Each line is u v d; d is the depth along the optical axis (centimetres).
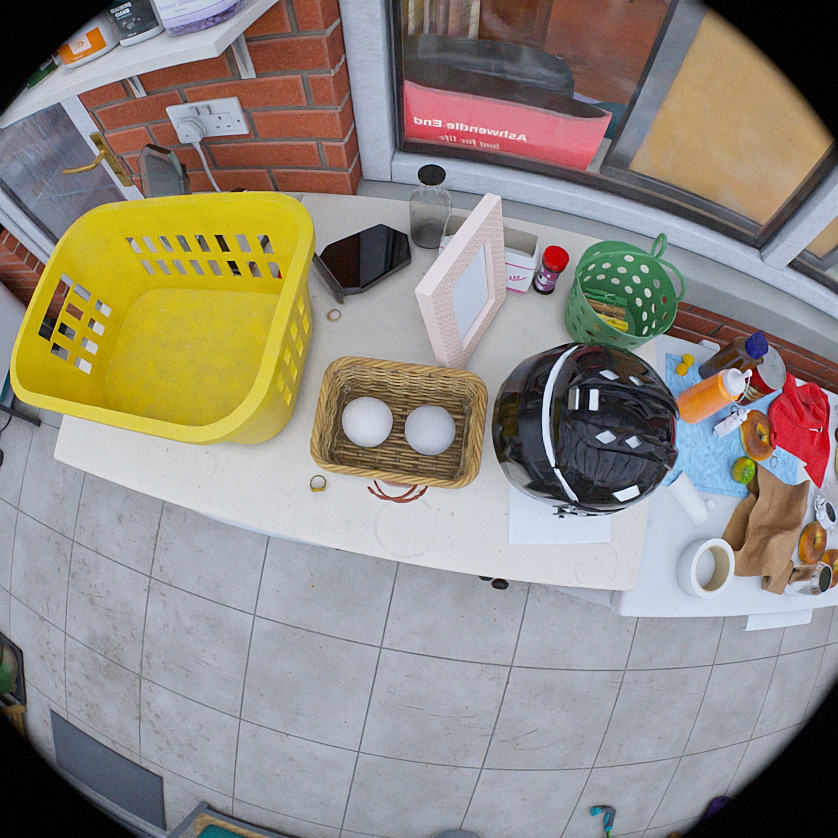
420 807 120.6
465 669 137.3
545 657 137.4
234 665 137.5
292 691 135.2
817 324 72.5
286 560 148.3
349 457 64.9
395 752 128.4
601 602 74.5
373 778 125.0
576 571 60.4
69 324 58.4
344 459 64.6
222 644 139.7
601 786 119.3
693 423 69.7
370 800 121.8
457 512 63.2
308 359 69.6
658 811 111.1
